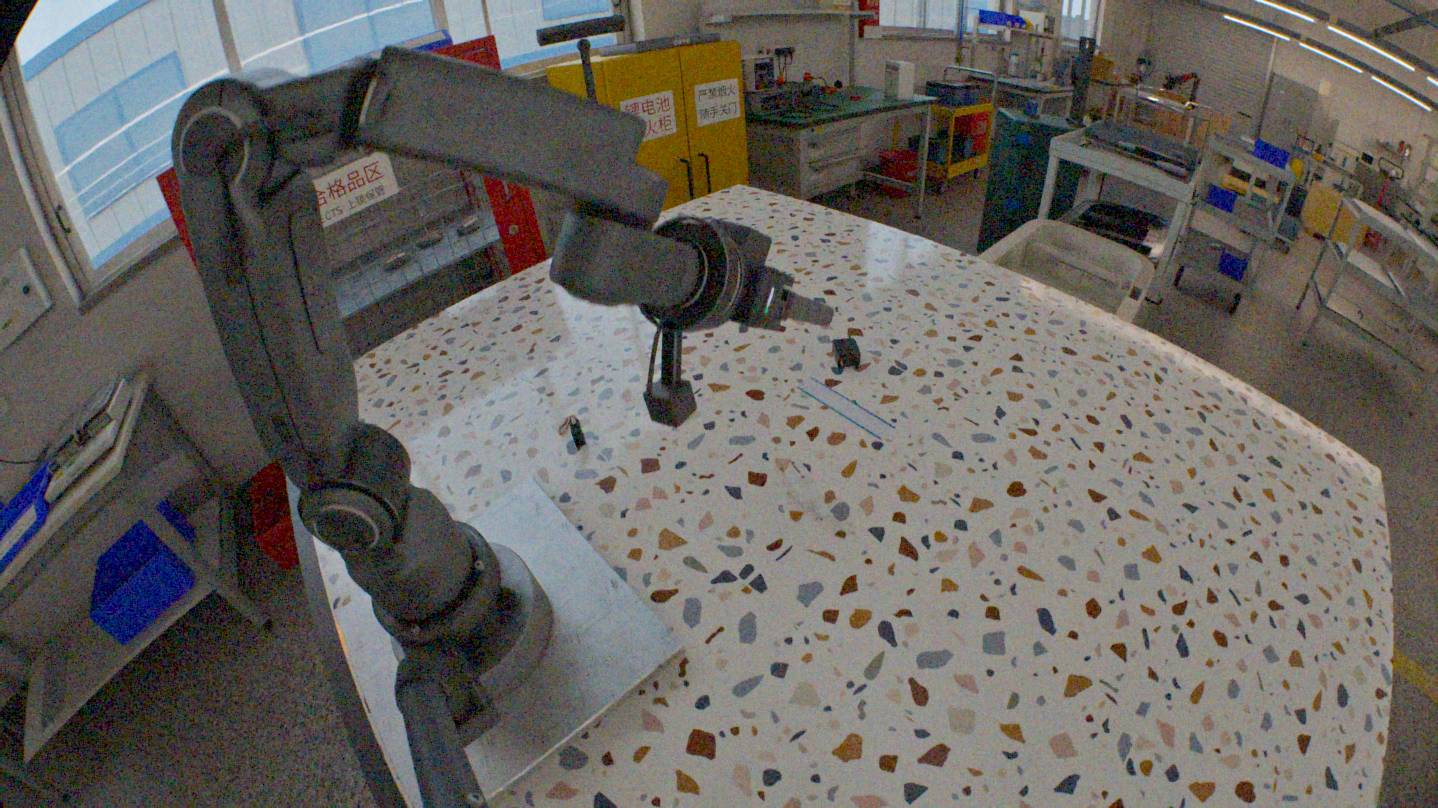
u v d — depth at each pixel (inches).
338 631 17.38
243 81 4.72
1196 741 12.64
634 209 8.86
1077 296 41.44
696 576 19.44
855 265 36.86
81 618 33.78
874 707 15.47
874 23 104.15
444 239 56.90
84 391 33.10
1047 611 17.25
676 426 12.98
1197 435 23.01
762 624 17.90
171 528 34.19
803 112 82.30
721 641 17.49
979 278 35.20
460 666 12.69
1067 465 22.25
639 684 16.02
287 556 52.52
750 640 17.48
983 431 24.14
